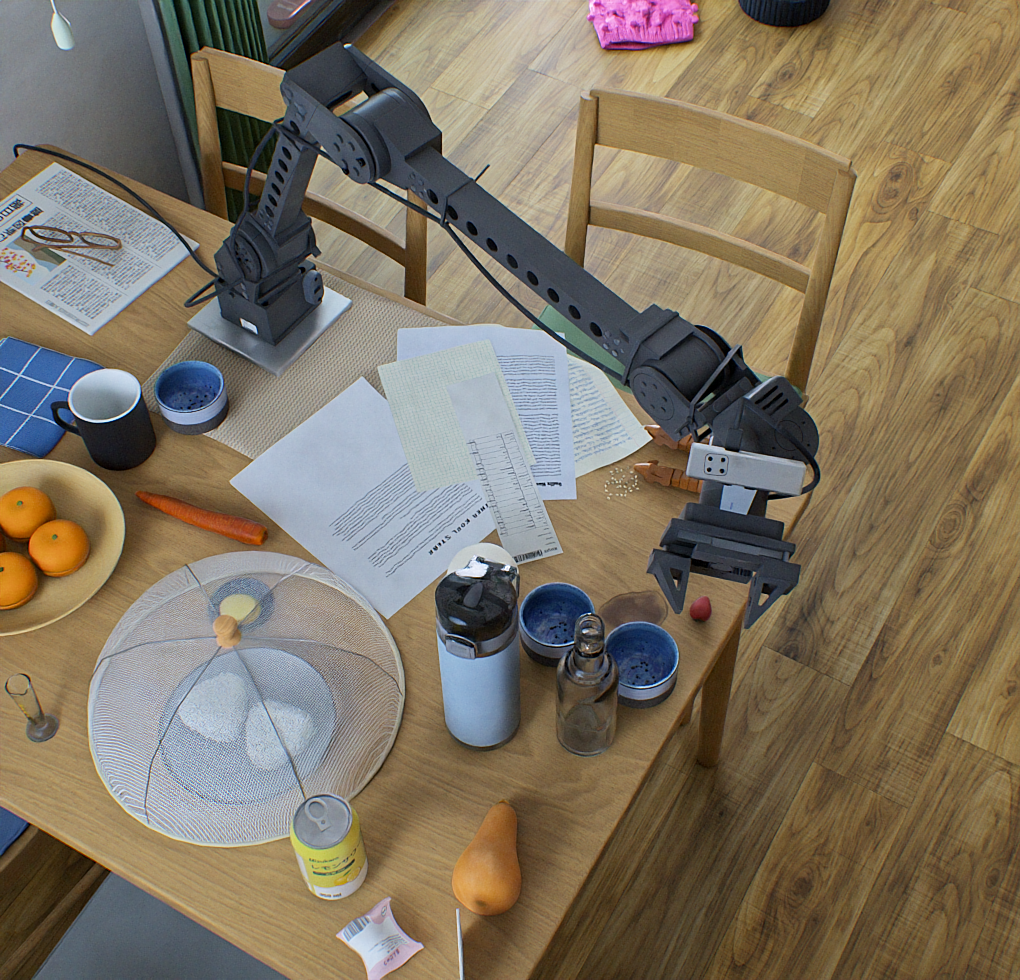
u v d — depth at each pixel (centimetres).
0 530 175.4
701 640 168.9
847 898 223.9
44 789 159.9
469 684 149.2
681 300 295.0
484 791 158.6
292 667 166.0
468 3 350.4
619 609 171.4
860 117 324.8
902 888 224.7
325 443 186.0
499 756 160.9
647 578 173.9
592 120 214.7
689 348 132.0
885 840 229.1
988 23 341.5
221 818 152.5
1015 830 229.8
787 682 244.9
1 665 168.8
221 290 185.4
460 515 179.3
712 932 221.2
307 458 184.5
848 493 266.9
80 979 174.7
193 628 171.0
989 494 266.2
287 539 178.0
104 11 259.3
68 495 181.0
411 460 184.1
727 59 337.0
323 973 147.9
